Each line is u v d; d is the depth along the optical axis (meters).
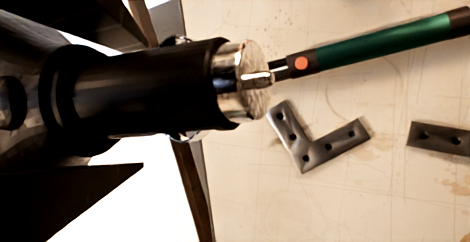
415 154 0.324
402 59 0.319
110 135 0.101
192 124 0.089
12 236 0.070
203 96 0.084
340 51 0.312
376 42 0.305
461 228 0.322
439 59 0.313
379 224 0.337
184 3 0.361
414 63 0.317
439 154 0.320
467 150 0.310
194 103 0.085
